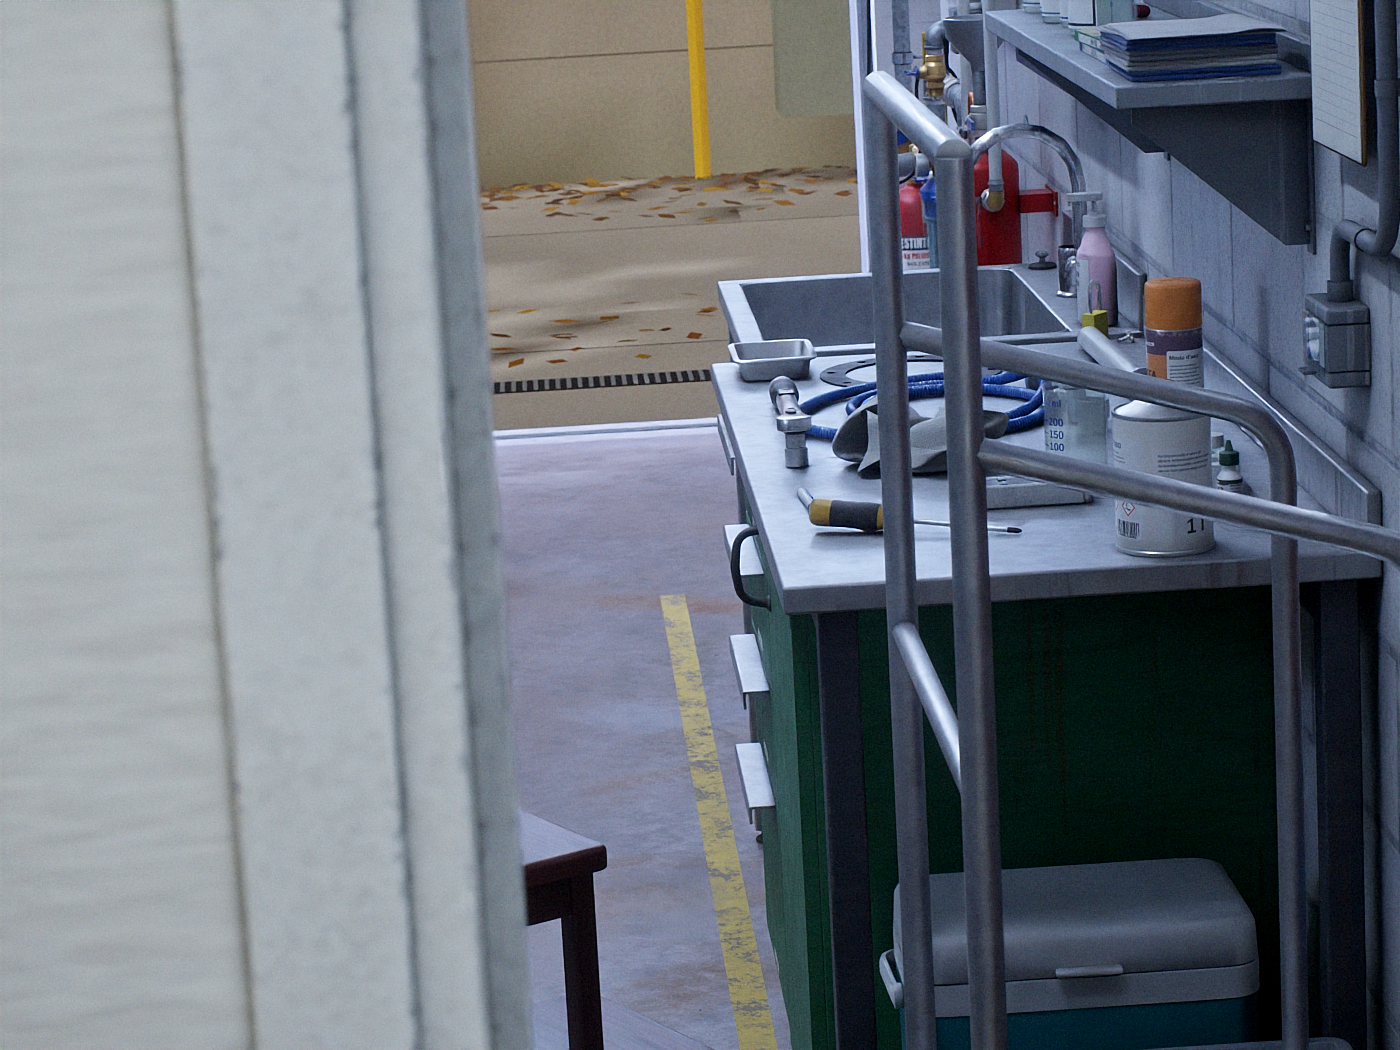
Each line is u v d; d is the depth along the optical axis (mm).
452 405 1083
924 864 3249
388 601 1042
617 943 5307
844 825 3684
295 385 1024
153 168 1018
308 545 1033
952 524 2650
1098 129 5298
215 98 1009
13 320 1025
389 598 1042
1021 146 6149
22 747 1047
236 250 1017
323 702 1041
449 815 1054
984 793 2679
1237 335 4330
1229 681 4109
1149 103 3747
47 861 1053
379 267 1025
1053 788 4125
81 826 1052
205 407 1026
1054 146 5251
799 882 4221
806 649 4089
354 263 1019
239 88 1009
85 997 1061
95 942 1058
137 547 1037
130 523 1036
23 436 1031
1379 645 3673
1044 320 5237
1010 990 3818
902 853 3249
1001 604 4084
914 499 3985
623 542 7925
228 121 1010
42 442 1031
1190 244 4606
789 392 4413
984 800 2680
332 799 1046
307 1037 1059
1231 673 4107
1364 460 3690
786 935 4559
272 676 1039
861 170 9236
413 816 1054
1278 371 4099
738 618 7195
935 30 6018
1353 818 3700
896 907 3977
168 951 1059
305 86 1009
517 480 8648
